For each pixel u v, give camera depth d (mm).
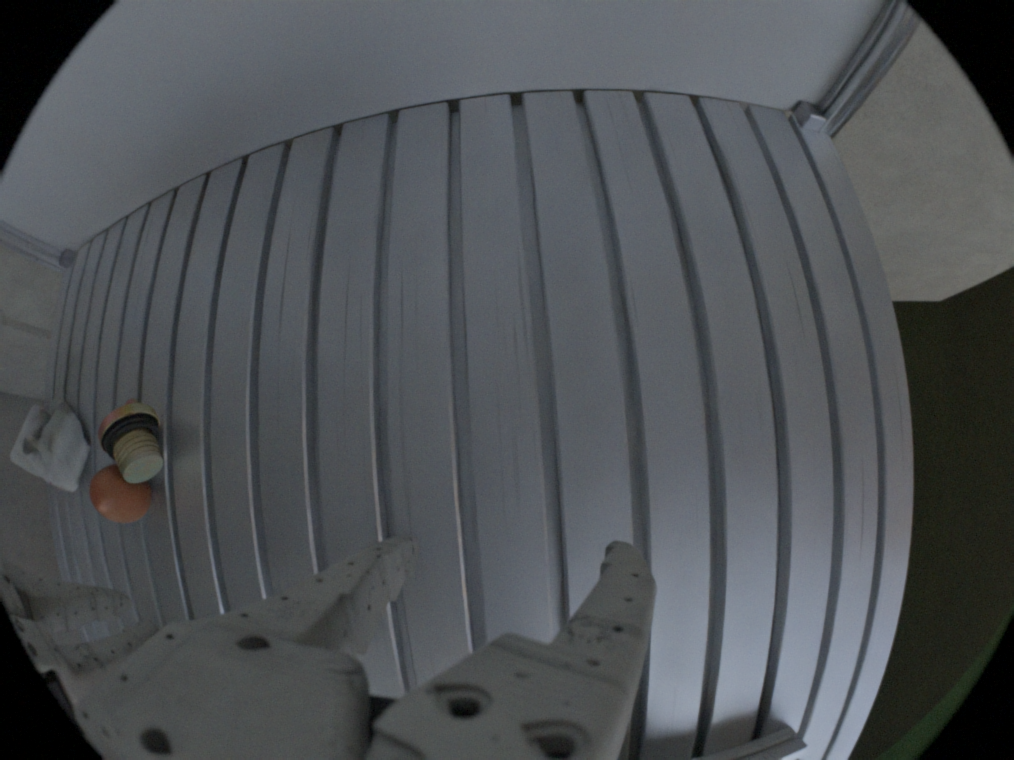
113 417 171
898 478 180
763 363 197
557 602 200
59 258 246
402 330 213
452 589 193
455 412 214
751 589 181
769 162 221
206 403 222
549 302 210
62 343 245
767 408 194
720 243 208
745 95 214
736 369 198
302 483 206
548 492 209
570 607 188
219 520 206
